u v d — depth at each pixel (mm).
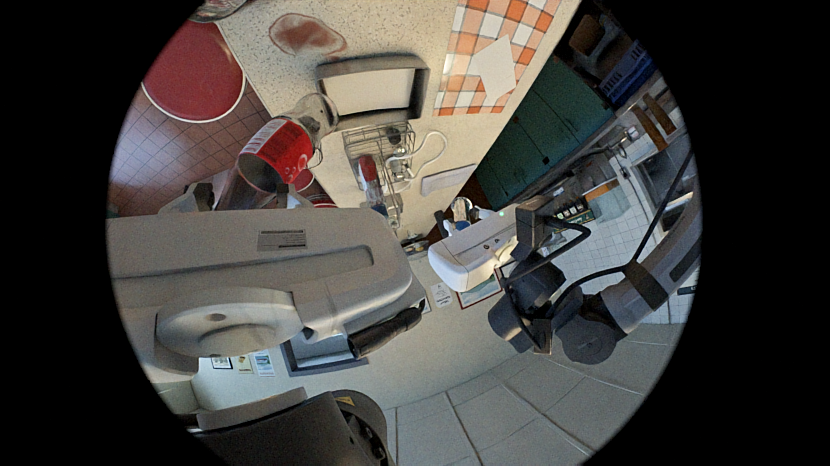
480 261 189
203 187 74
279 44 149
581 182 1122
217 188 1014
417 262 1953
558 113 939
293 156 128
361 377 1492
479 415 975
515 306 176
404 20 173
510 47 230
